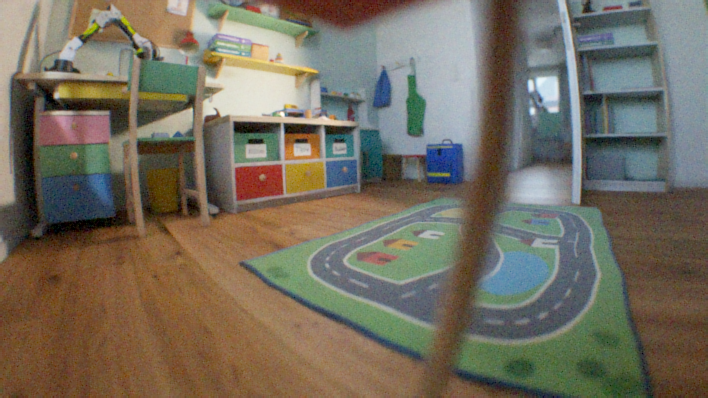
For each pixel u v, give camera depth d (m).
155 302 0.504
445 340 0.181
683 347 0.241
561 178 2.467
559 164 4.318
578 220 1.023
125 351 0.328
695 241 0.575
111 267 0.640
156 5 1.533
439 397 0.204
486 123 0.160
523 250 0.784
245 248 0.915
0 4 0.428
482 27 2.876
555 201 1.461
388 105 3.263
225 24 1.958
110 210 1.025
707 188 1.247
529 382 0.290
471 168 0.168
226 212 1.494
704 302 0.311
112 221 1.158
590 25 1.758
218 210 1.421
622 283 0.480
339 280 0.675
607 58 1.743
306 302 0.564
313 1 0.169
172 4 1.618
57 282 0.479
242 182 1.495
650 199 1.219
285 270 0.733
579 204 1.325
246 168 1.514
